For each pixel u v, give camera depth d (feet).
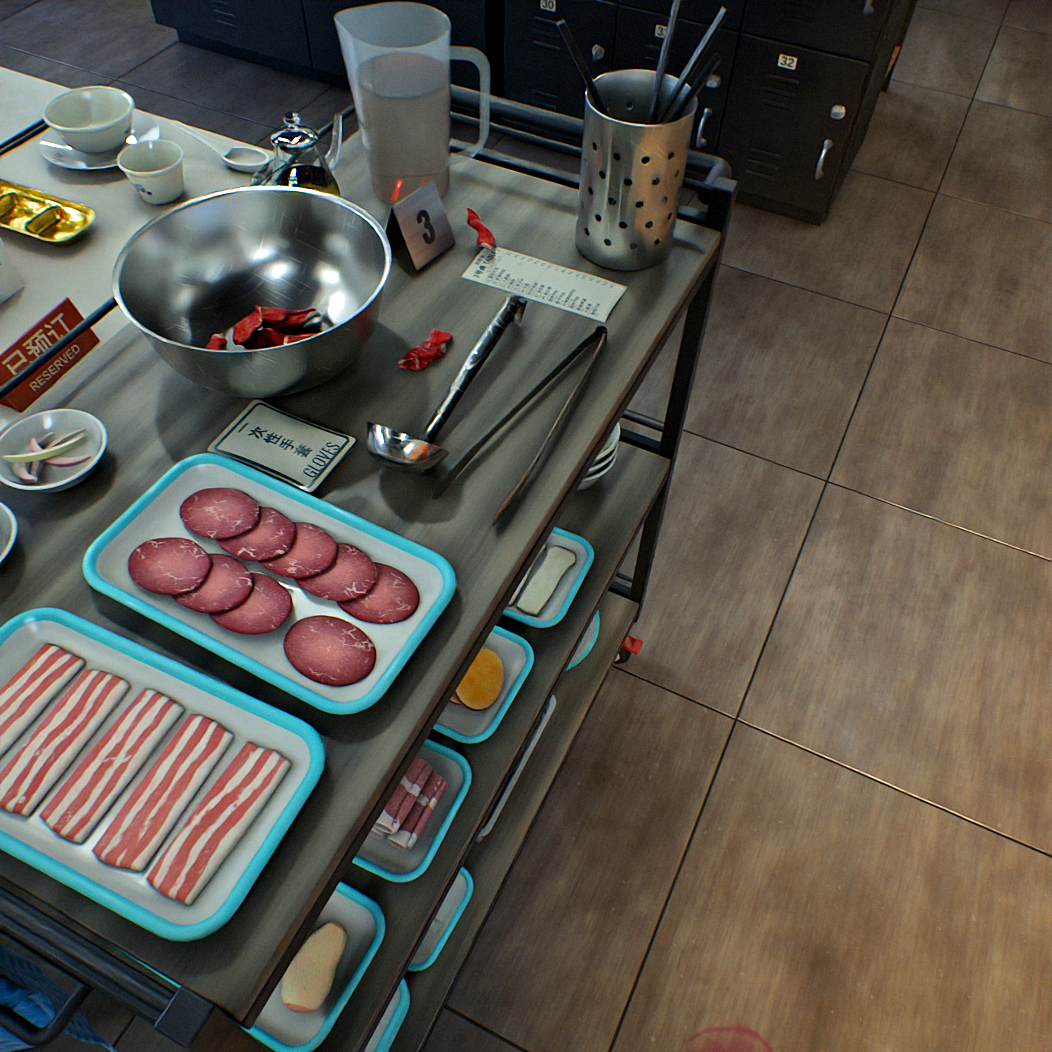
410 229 2.883
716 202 3.055
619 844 4.647
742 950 4.352
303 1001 2.590
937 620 5.534
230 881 1.736
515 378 2.642
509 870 4.098
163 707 1.942
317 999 2.602
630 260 2.929
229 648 2.000
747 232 7.958
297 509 2.282
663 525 5.929
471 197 3.202
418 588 2.167
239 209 2.668
